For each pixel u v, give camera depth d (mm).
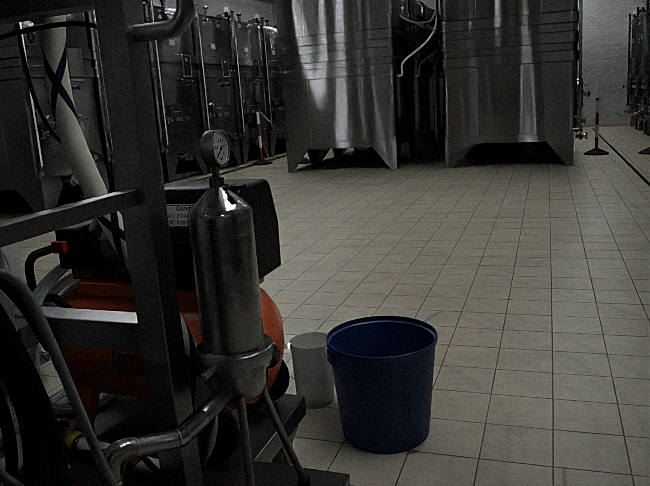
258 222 1258
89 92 6149
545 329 2360
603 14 11790
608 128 11744
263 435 1366
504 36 6710
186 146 7856
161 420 1013
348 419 1641
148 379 1001
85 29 6071
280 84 10496
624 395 1820
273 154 10396
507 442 1628
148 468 1209
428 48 9343
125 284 1315
